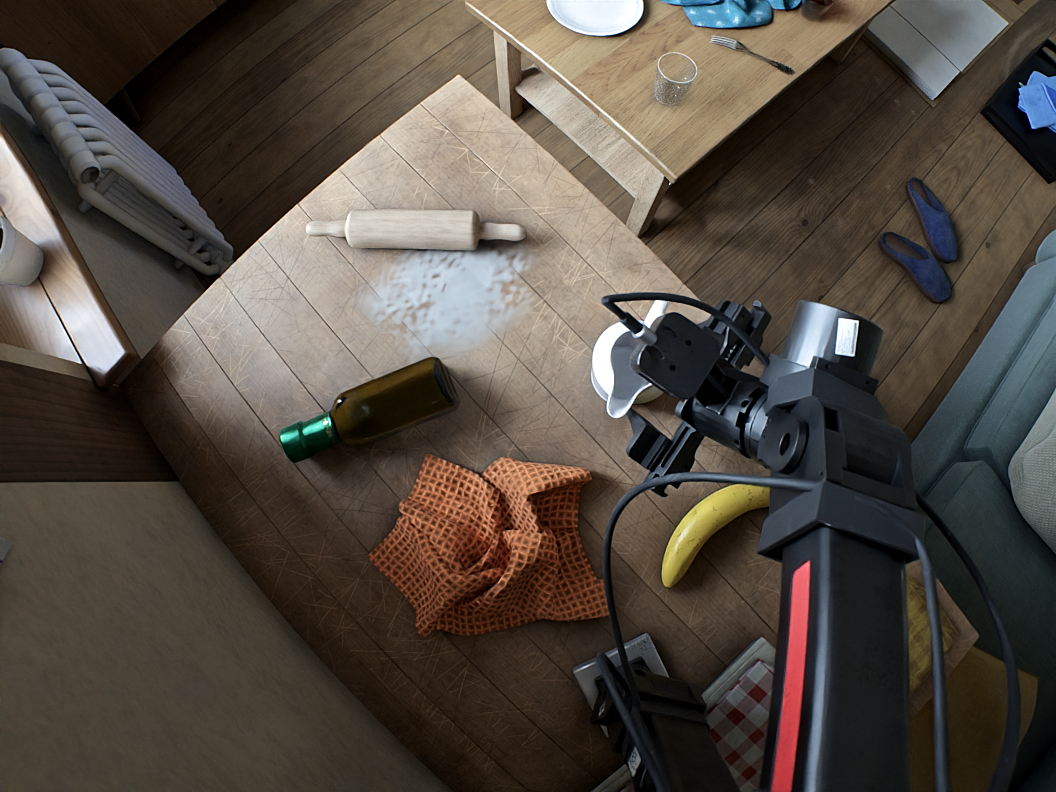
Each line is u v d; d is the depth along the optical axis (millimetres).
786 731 213
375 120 1540
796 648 237
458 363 617
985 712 790
